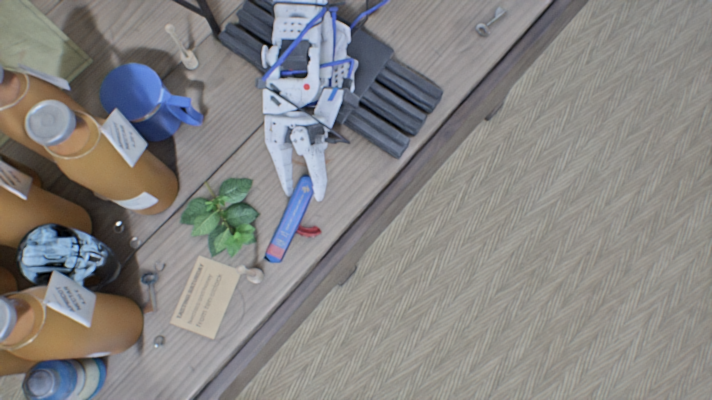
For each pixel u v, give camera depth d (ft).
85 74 2.978
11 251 2.767
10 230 2.217
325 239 2.761
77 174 2.137
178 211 2.803
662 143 5.465
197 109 2.928
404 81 2.844
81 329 2.100
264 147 2.875
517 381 4.974
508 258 5.224
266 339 2.739
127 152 2.188
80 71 2.976
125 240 2.773
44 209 2.369
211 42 3.015
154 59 2.994
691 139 5.471
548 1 3.050
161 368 2.631
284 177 2.217
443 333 5.074
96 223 2.794
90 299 2.146
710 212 5.304
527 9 3.038
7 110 2.095
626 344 5.037
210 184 2.833
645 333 5.057
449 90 2.937
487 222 5.305
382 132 2.800
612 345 5.036
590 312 5.104
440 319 5.103
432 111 2.884
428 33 3.013
